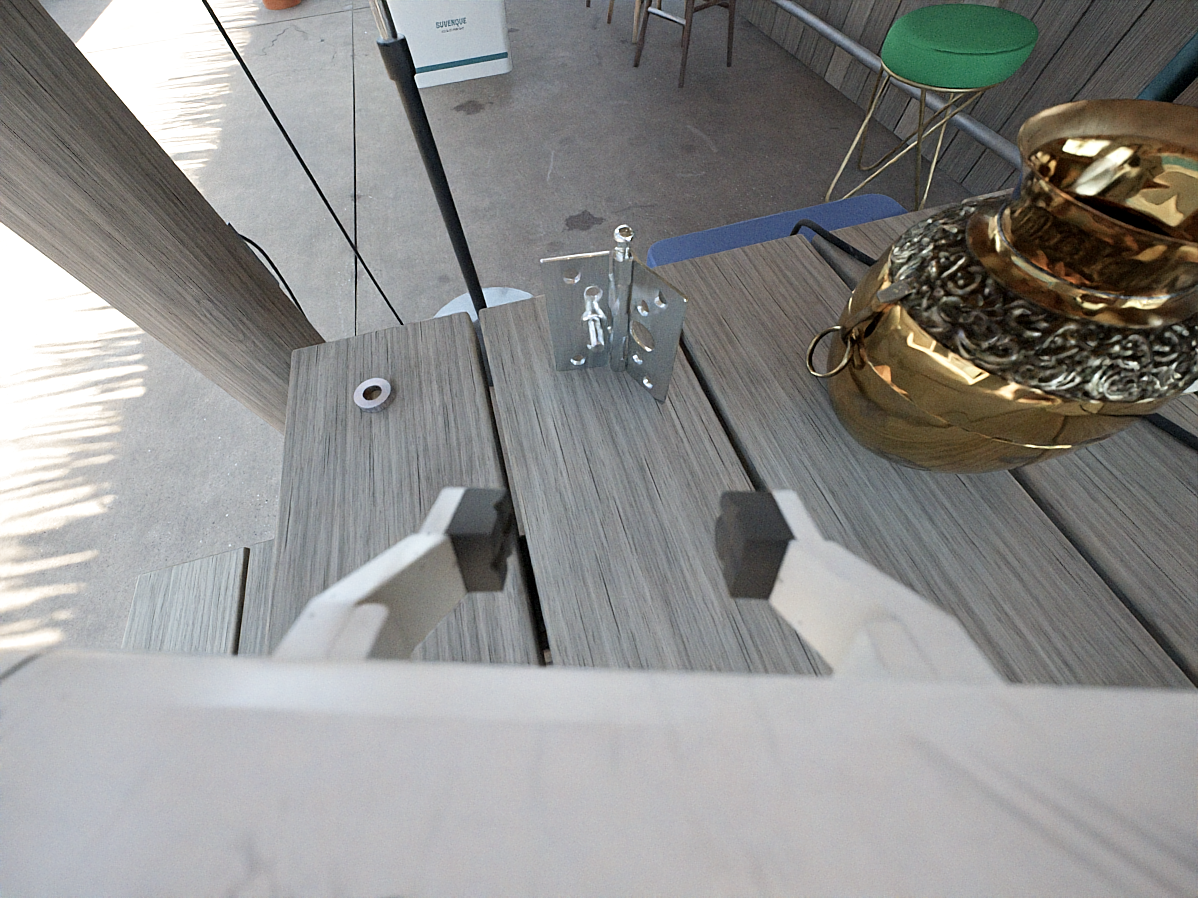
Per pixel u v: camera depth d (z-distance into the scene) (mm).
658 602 217
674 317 212
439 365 302
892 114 1768
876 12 1724
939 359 164
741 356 293
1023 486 245
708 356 294
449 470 261
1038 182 133
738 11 2491
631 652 207
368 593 68
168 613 523
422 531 82
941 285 163
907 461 211
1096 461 243
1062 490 235
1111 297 139
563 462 259
